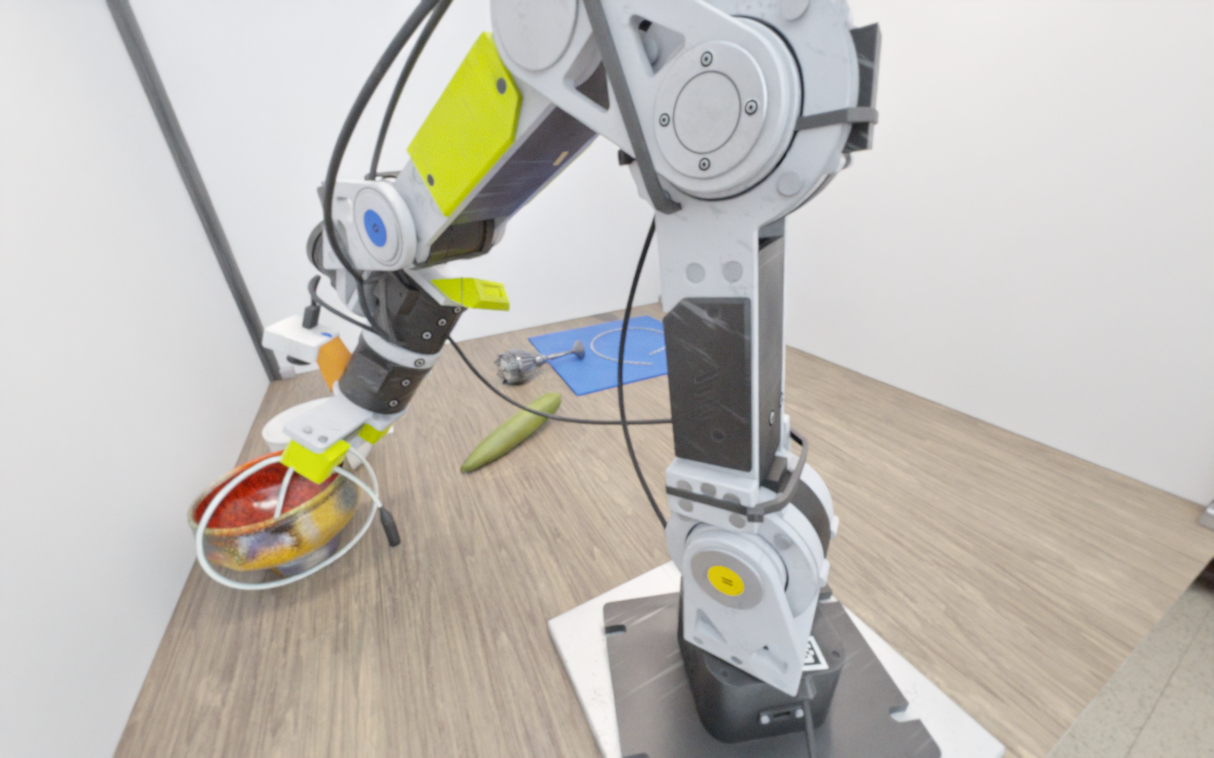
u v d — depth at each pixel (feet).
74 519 0.974
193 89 2.042
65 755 0.815
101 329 1.233
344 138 0.530
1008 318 1.735
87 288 1.221
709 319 0.566
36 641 0.818
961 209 1.786
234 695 1.010
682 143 0.470
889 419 1.939
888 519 1.411
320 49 2.190
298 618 1.181
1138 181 1.364
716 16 0.414
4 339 0.922
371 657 1.077
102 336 1.229
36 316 1.020
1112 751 2.783
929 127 1.815
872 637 1.035
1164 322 1.386
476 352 2.867
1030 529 1.349
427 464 1.783
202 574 1.328
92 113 1.481
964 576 1.211
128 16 1.836
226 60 2.056
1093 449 1.605
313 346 1.043
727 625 0.745
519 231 2.977
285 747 0.913
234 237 2.306
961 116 1.713
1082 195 1.477
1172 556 1.240
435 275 1.020
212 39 2.011
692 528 0.789
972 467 1.623
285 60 2.147
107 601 1.003
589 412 2.105
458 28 2.412
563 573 1.276
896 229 2.024
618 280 3.478
